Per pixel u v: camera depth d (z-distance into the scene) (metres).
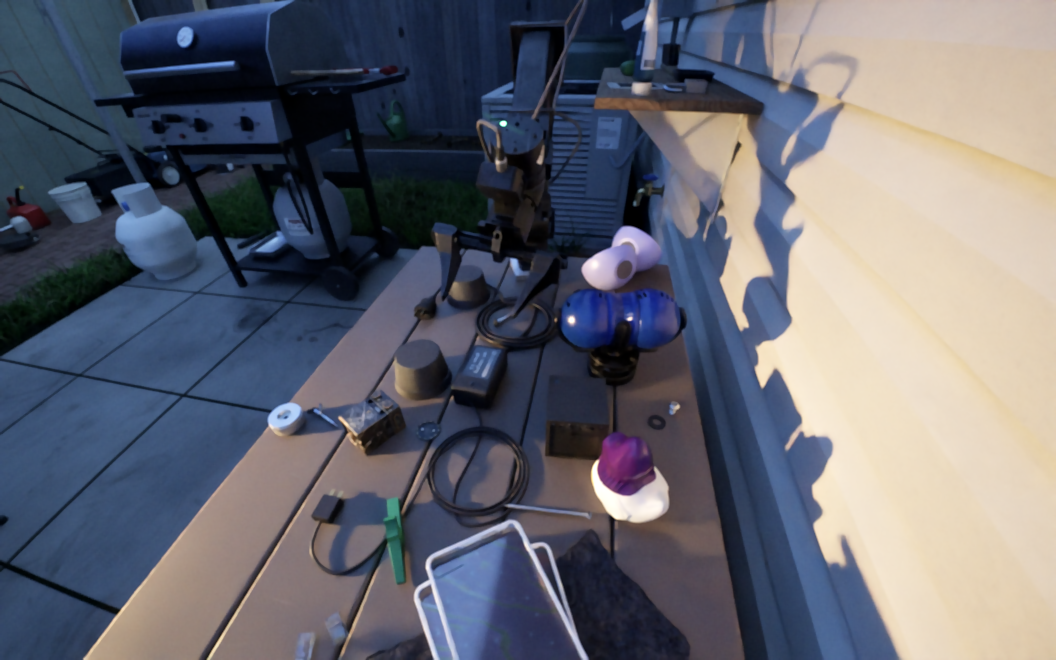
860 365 0.348
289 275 1.974
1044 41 0.207
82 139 3.030
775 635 0.434
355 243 1.973
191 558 0.365
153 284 1.943
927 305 0.282
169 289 1.902
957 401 0.256
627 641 0.302
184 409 1.274
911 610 0.265
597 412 0.417
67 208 2.630
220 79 1.241
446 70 3.174
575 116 1.696
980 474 0.230
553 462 0.447
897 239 0.318
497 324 0.645
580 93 1.766
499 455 0.456
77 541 0.924
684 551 0.367
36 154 2.748
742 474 0.587
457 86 3.237
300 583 0.349
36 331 1.649
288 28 1.225
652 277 0.765
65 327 1.663
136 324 1.667
